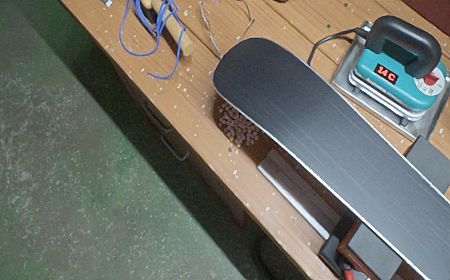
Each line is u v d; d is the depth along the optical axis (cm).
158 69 71.0
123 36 73.8
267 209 61.5
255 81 52.8
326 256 55.8
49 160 159.0
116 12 75.8
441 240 43.3
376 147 47.1
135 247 145.4
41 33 179.8
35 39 178.9
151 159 156.4
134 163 156.3
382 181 45.8
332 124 48.3
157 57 71.9
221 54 67.9
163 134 123.6
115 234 147.5
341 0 73.4
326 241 56.8
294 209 61.2
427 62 56.4
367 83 64.3
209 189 150.9
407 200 44.9
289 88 50.9
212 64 70.7
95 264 144.3
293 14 73.1
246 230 144.9
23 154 160.6
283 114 49.5
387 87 61.0
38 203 153.3
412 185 45.5
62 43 177.3
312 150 47.4
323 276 57.7
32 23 182.0
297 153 47.4
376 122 65.0
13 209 153.1
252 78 53.2
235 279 139.5
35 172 157.7
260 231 144.5
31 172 157.8
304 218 60.0
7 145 162.4
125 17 74.7
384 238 43.7
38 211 152.3
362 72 62.4
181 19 74.3
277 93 51.0
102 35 74.2
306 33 71.5
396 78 60.7
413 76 60.5
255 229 144.8
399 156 46.6
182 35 64.6
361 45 69.6
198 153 65.5
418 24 70.6
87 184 154.6
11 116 166.7
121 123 162.4
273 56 54.0
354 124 48.2
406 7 71.9
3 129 164.9
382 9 72.2
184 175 153.4
